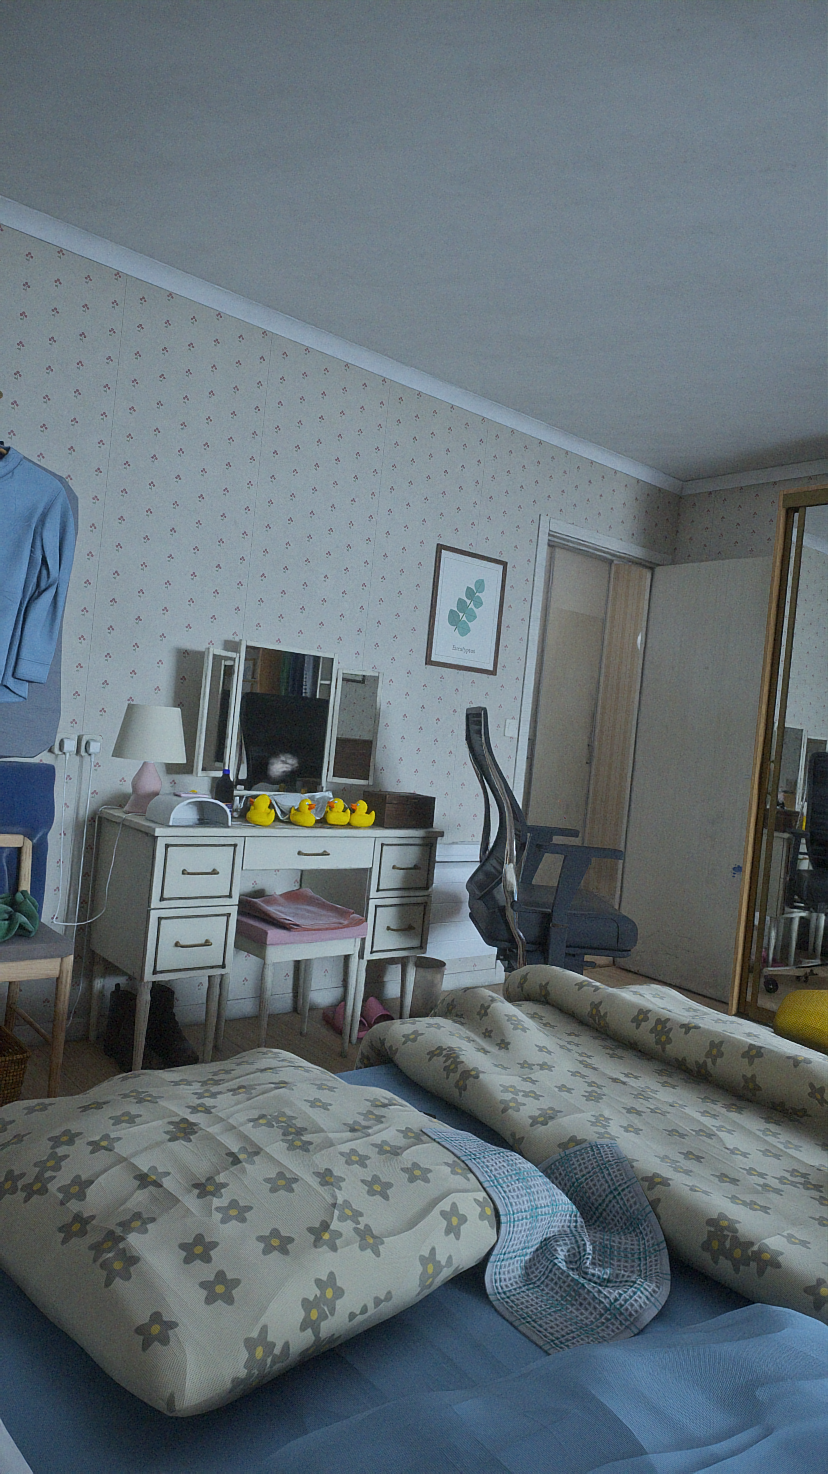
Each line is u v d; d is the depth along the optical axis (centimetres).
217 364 319.8
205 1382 75.3
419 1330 95.1
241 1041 316.9
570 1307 100.7
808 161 218.3
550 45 190.0
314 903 318.7
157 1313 79.1
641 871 470.3
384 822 327.8
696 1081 155.7
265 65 204.1
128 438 301.9
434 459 382.9
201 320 315.2
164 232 280.4
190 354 313.5
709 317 300.3
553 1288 103.4
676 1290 106.7
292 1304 83.0
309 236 274.5
